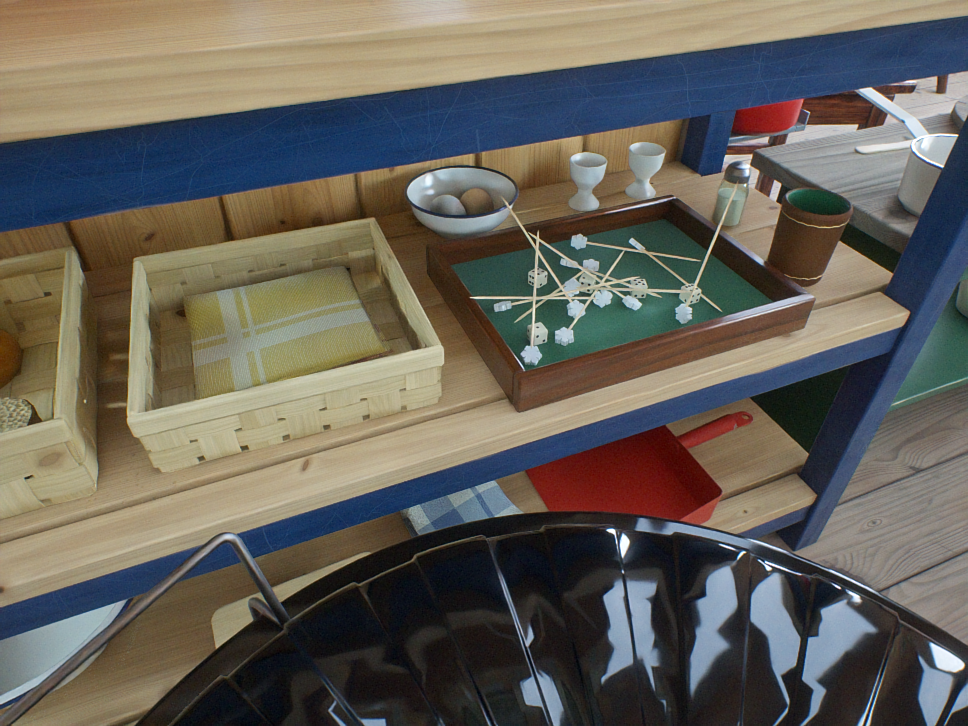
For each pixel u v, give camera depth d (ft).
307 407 1.808
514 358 1.964
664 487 3.053
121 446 1.872
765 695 0.900
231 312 2.131
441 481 1.927
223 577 2.700
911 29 1.602
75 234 2.481
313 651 0.966
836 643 0.966
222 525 1.687
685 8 1.213
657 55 1.249
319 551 2.794
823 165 3.155
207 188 1.189
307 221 2.801
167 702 1.009
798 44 1.500
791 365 2.283
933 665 0.963
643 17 1.192
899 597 3.106
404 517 2.874
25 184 1.075
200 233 2.660
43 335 2.227
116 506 1.734
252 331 2.083
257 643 1.079
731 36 1.286
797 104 3.366
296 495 1.742
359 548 2.806
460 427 1.931
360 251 2.478
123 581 1.676
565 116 1.381
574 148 3.106
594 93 1.375
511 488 3.051
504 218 2.641
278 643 0.995
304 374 1.905
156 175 1.143
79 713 2.299
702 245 2.625
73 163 1.084
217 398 1.689
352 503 1.834
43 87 0.912
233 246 2.281
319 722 0.884
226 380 1.898
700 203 2.999
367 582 1.076
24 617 1.620
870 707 0.892
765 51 1.476
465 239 2.491
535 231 2.579
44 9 1.122
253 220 2.709
